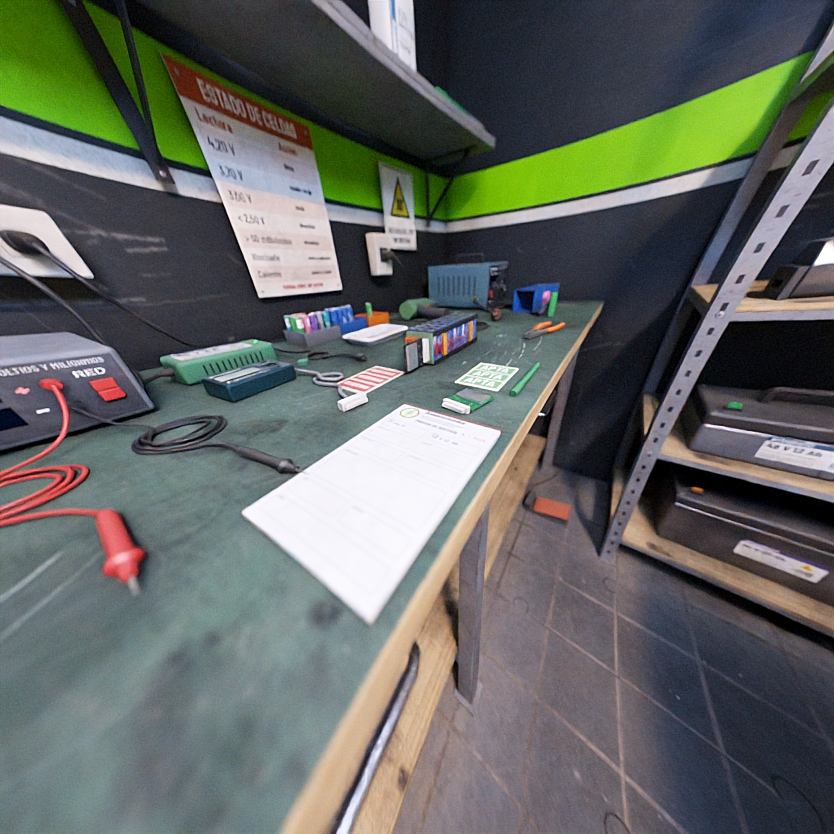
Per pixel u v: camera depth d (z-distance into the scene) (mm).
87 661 160
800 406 756
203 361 486
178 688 145
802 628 930
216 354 502
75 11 469
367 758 180
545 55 959
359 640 151
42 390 327
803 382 953
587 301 1100
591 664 826
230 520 225
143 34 527
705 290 840
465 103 1104
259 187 650
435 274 1116
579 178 1007
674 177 906
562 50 938
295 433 334
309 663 146
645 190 942
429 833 637
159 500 251
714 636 895
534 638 871
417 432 313
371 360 576
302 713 132
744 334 962
